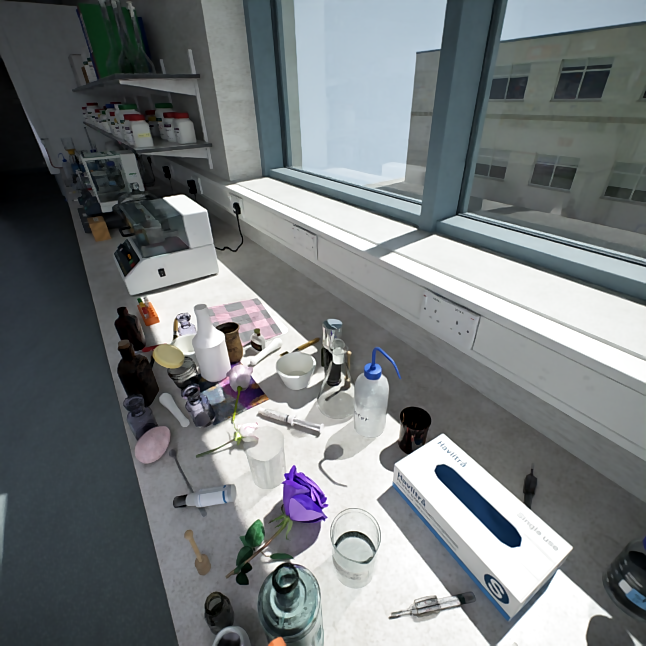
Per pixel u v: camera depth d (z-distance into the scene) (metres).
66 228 5.038
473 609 0.513
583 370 0.595
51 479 1.710
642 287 0.707
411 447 0.719
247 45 1.611
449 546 0.569
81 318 2.958
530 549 0.519
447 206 1.072
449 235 1.050
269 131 1.787
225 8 1.508
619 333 0.622
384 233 1.090
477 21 0.840
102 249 1.778
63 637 1.208
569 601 0.519
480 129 1.006
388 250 0.987
